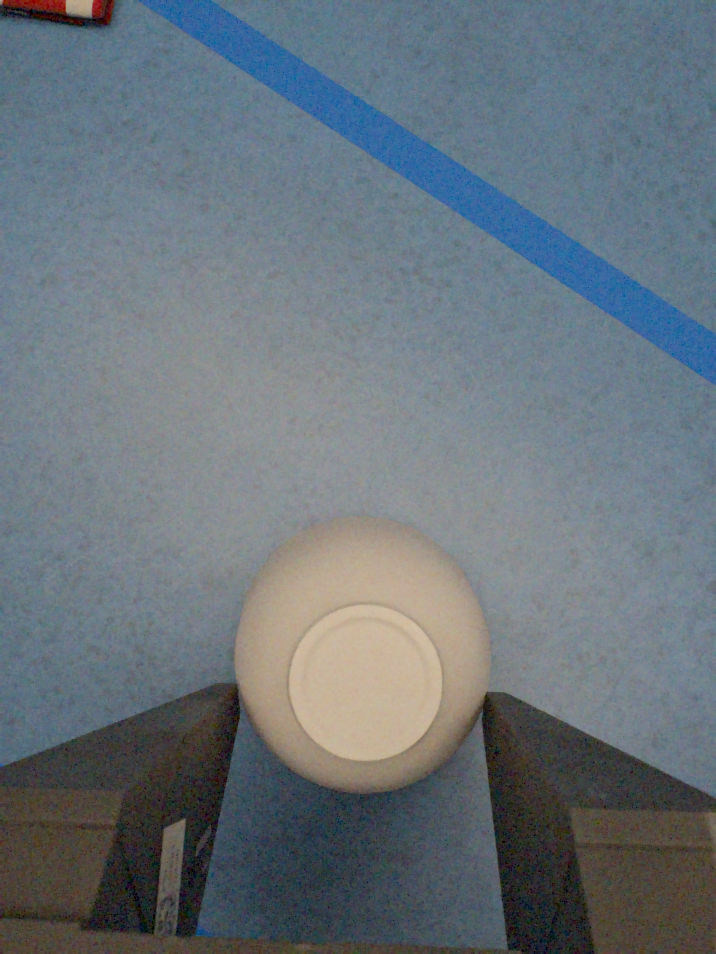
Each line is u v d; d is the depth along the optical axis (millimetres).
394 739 170
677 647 261
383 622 172
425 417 270
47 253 276
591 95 280
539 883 129
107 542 266
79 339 273
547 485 267
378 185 278
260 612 192
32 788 114
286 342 273
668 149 278
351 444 269
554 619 263
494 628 263
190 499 268
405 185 278
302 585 186
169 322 274
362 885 255
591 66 281
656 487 267
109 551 266
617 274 274
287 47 283
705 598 263
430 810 257
